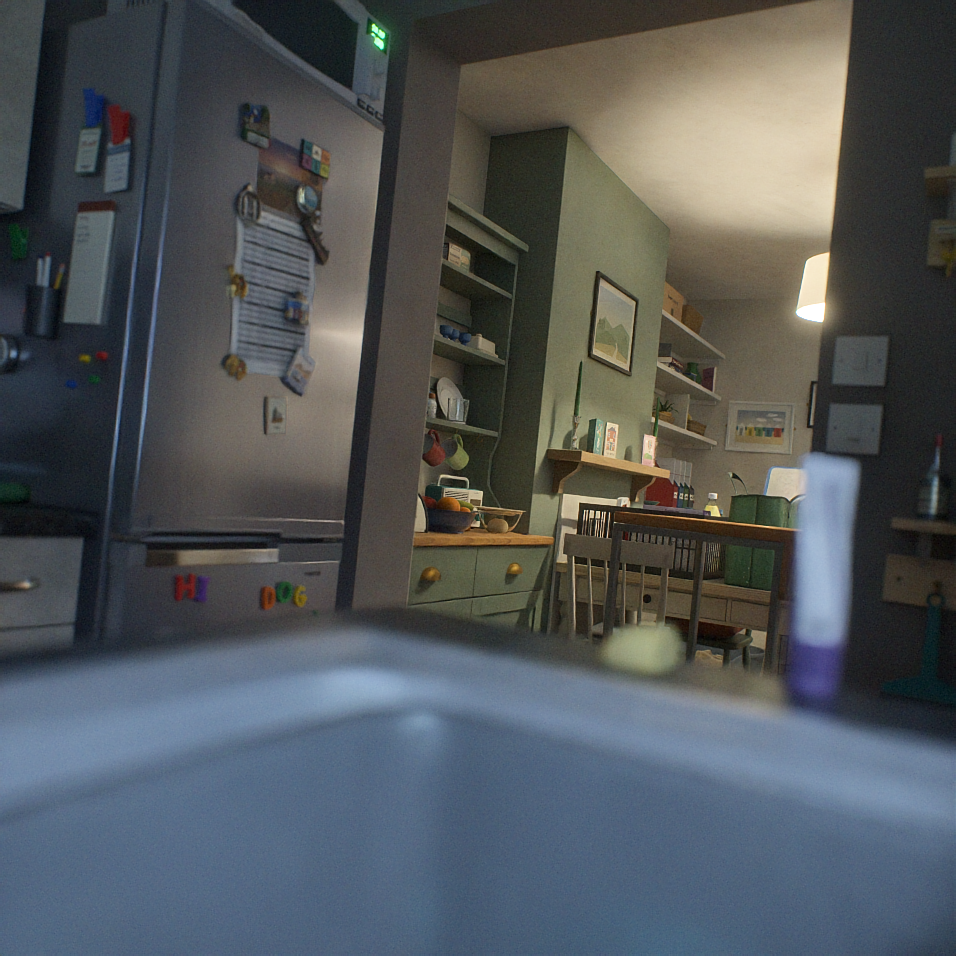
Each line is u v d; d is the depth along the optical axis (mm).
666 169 3721
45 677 358
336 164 1774
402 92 2064
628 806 373
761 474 5670
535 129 3448
